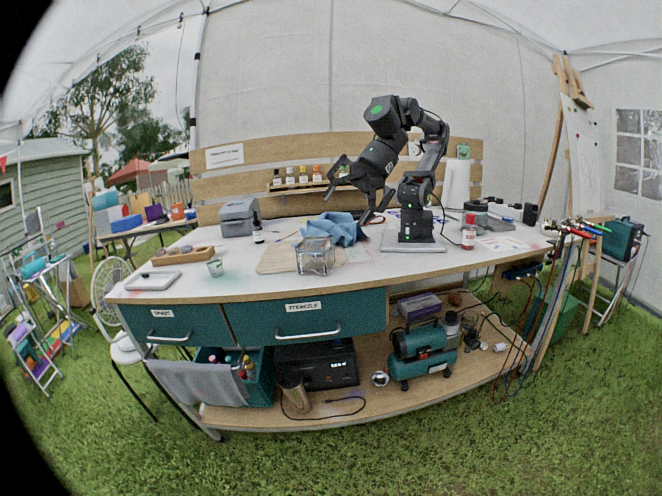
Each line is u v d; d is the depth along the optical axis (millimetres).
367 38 951
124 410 401
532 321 1114
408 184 570
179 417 550
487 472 457
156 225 1060
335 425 595
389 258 523
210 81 811
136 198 1210
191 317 357
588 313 971
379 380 764
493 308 1453
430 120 569
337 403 662
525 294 1535
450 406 778
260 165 1047
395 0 881
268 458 527
